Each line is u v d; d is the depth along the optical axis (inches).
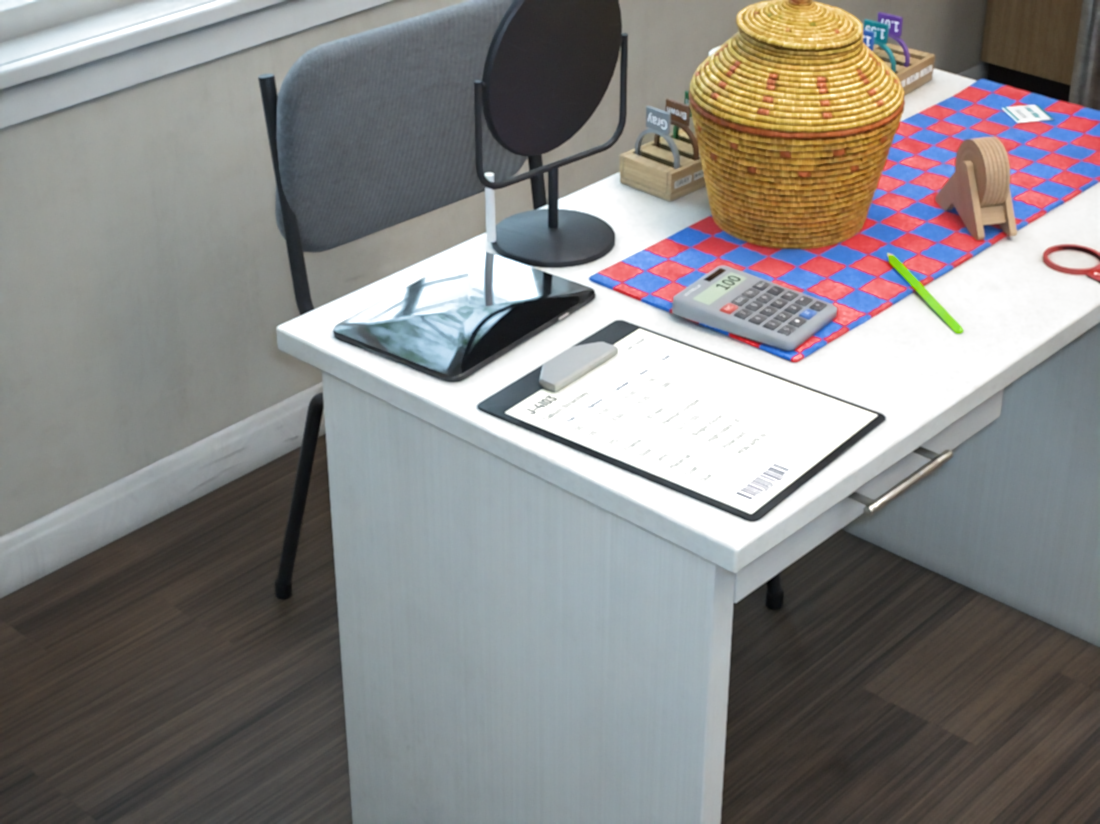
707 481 68.32
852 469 69.35
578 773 77.67
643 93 142.43
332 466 81.37
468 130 105.87
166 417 118.16
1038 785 98.83
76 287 109.56
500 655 78.25
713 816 73.98
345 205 102.13
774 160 81.44
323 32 116.83
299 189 99.62
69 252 108.34
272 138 98.60
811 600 112.57
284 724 102.93
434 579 79.40
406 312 79.04
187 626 110.36
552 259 83.23
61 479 113.64
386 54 99.10
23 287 106.82
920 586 113.78
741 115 81.04
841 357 76.45
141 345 114.66
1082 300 80.70
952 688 105.59
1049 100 99.47
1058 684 105.89
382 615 83.09
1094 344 101.34
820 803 97.65
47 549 114.07
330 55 96.87
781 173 81.81
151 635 109.63
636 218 87.65
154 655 108.05
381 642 83.96
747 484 68.15
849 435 71.03
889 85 82.62
